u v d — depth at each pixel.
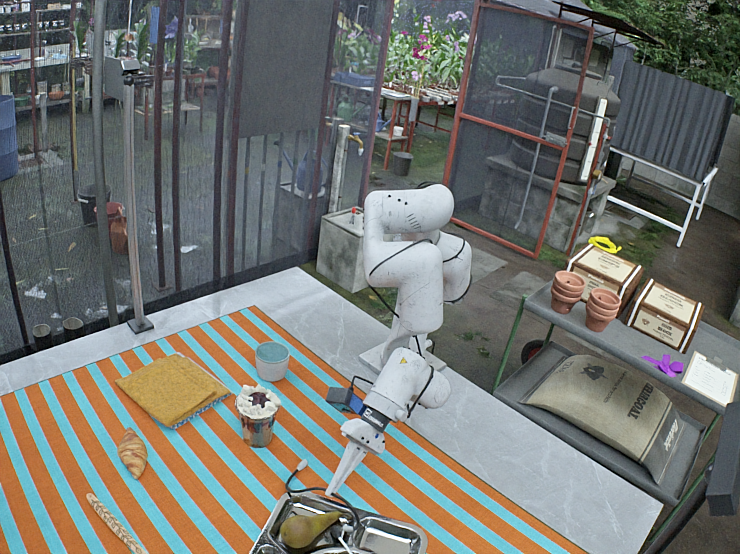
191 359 1.327
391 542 0.933
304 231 3.463
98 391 1.159
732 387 1.676
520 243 4.403
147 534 0.856
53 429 1.022
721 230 5.959
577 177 4.280
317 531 0.904
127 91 1.090
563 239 4.368
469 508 1.027
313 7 2.708
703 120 4.426
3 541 0.753
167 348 1.348
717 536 1.856
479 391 1.376
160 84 2.269
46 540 0.782
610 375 2.165
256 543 0.869
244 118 2.810
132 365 1.265
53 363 1.210
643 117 4.874
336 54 2.991
